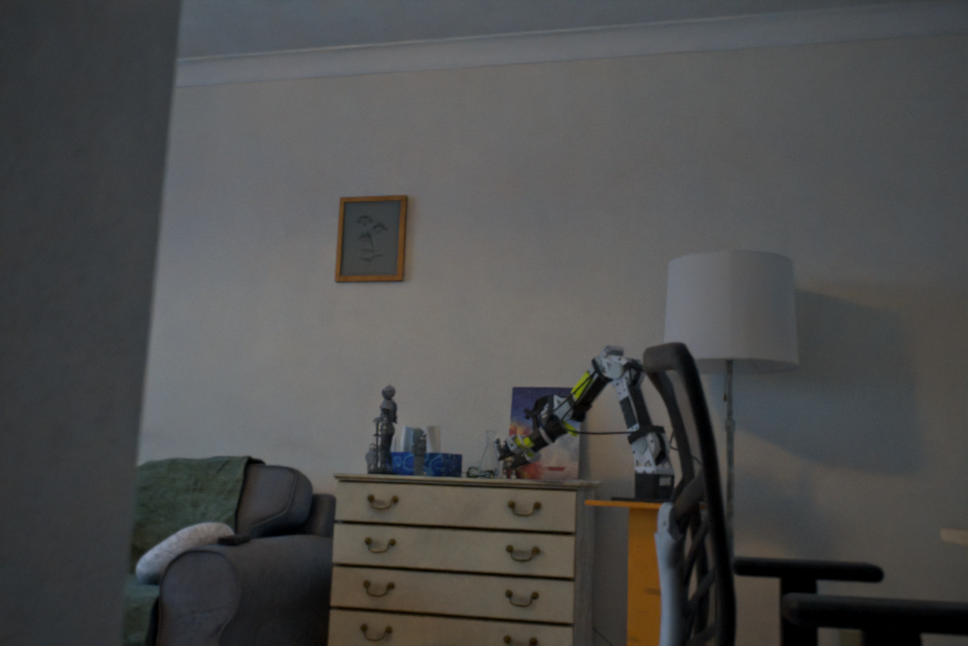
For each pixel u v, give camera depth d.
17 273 0.208
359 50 3.556
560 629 2.637
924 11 3.101
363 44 3.521
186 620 2.468
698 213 3.203
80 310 0.236
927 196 3.038
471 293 3.345
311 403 3.418
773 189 3.157
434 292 3.379
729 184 3.195
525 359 3.259
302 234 3.540
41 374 0.219
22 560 0.213
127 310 0.263
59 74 0.223
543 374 3.236
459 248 3.384
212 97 3.733
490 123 3.437
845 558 2.917
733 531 2.773
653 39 3.327
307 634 2.967
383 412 2.903
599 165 3.313
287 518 3.054
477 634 2.688
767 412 3.043
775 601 2.944
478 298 3.336
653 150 3.277
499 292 3.322
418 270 3.407
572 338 3.233
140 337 0.272
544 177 3.354
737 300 2.701
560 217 3.315
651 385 3.144
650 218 3.239
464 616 2.725
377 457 2.933
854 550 2.915
